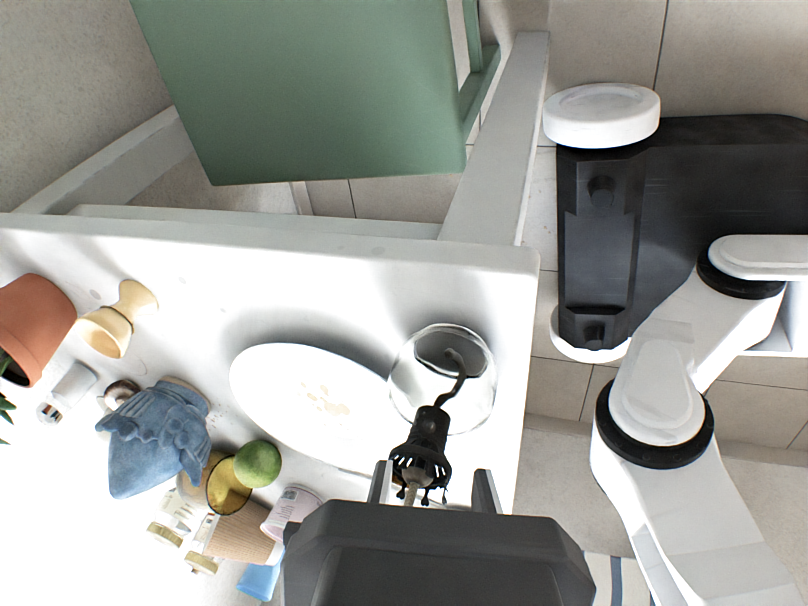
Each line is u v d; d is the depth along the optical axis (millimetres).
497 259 307
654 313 712
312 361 398
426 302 335
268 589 786
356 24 498
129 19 667
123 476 452
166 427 471
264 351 405
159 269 401
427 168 590
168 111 720
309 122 594
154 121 691
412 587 149
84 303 482
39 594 597
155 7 543
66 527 648
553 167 1009
